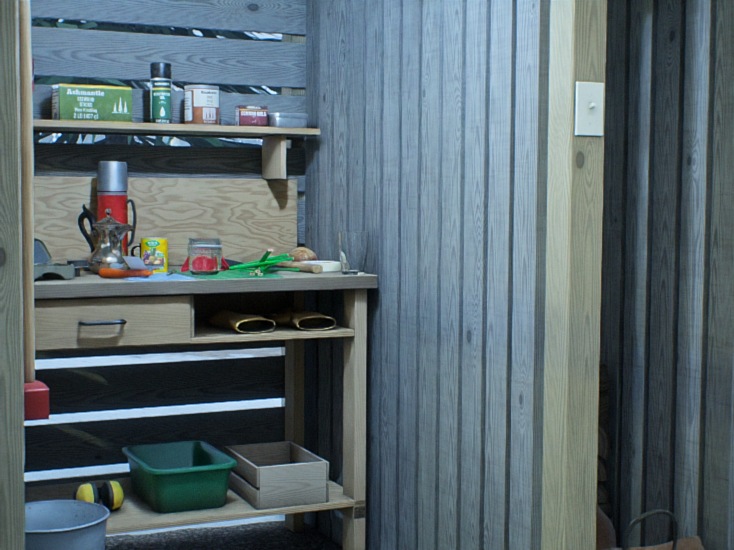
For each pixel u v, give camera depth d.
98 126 3.509
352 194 3.661
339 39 3.718
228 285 3.273
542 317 2.788
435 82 3.174
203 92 3.689
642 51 3.336
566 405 2.629
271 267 3.670
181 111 3.839
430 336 3.235
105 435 3.805
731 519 3.081
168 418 3.890
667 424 3.281
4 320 2.099
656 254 3.305
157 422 3.875
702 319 3.145
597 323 2.648
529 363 2.801
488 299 2.960
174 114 3.830
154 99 3.658
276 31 3.959
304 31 4.002
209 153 3.889
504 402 2.905
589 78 2.594
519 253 2.828
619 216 3.448
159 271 3.477
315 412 3.967
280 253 3.987
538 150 2.752
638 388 3.390
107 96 3.582
